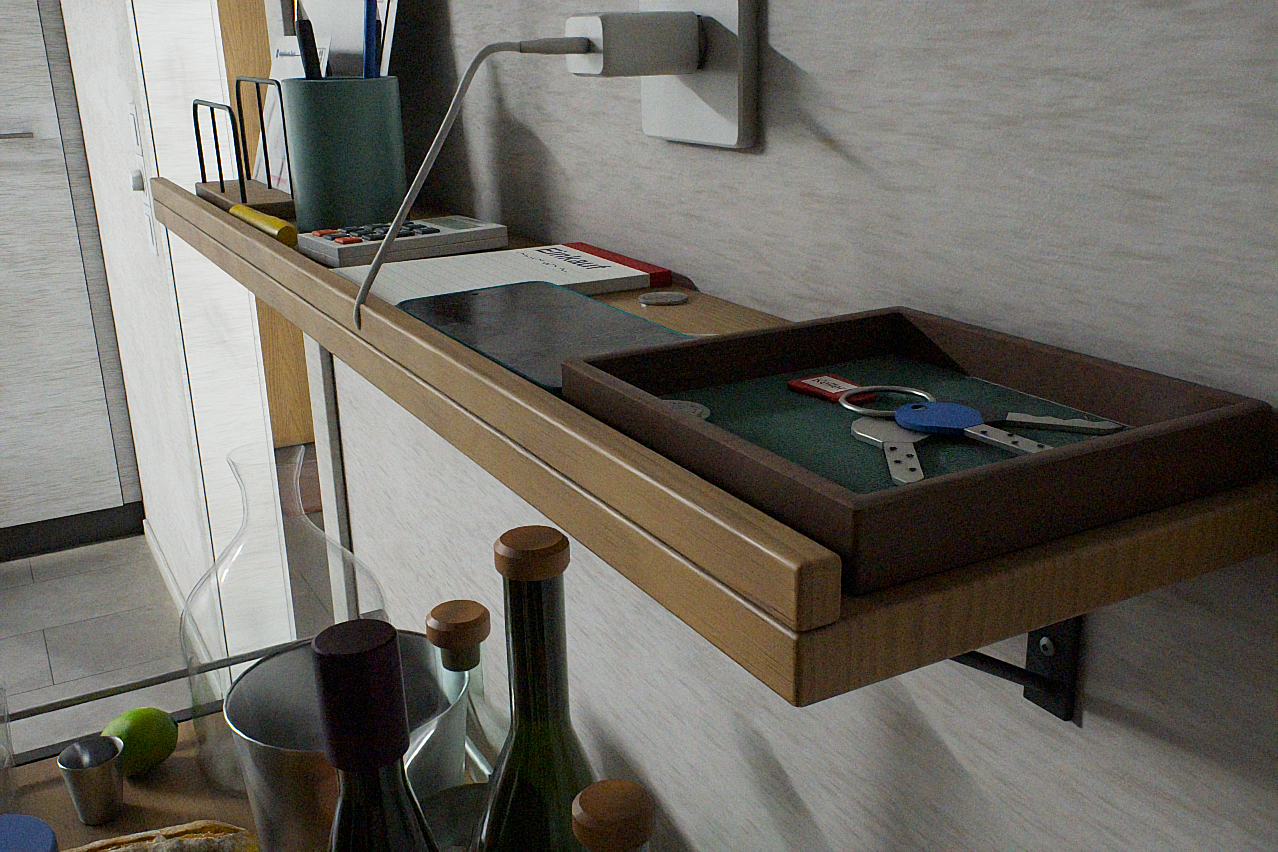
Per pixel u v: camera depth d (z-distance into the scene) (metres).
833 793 0.565
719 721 0.651
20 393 3.165
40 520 3.270
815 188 0.499
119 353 3.275
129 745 0.892
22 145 3.023
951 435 0.357
